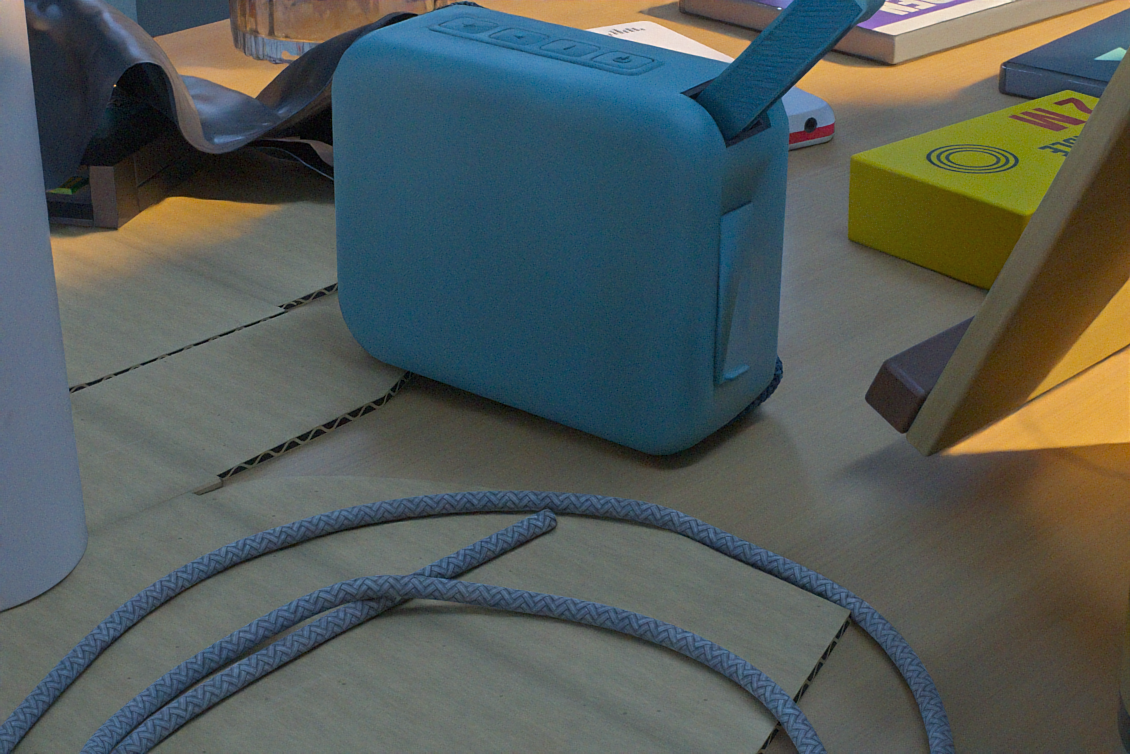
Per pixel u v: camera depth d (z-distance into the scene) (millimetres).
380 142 463
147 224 583
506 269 454
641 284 433
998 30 755
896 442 459
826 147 643
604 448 459
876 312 525
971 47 742
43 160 575
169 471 446
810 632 383
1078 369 462
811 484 442
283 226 579
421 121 454
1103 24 726
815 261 557
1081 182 381
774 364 462
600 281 439
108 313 525
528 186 442
